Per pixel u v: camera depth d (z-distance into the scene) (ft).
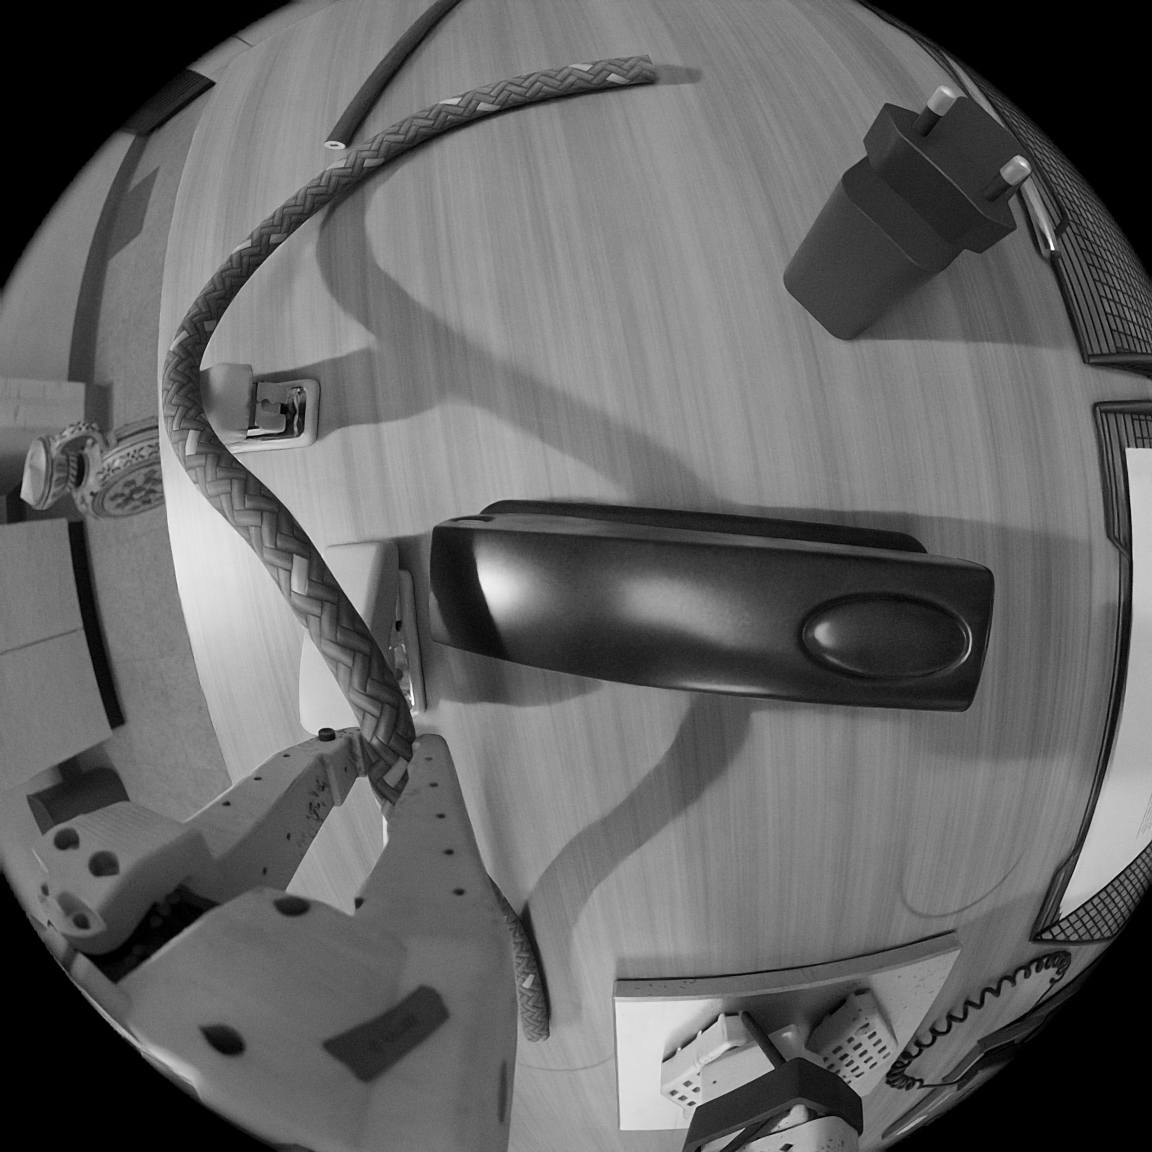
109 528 3.381
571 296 0.474
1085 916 0.493
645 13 0.397
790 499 0.479
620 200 0.453
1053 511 0.439
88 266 2.803
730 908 0.548
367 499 0.525
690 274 0.458
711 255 0.452
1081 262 0.372
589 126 0.440
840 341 0.450
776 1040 0.413
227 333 0.519
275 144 0.474
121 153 2.444
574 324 0.478
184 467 0.334
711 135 0.428
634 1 0.392
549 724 0.537
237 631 0.569
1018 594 0.459
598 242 0.463
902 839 0.512
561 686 0.529
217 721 0.595
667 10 0.392
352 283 0.494
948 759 0.493
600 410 0.488
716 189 0.439
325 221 0.486
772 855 0.532
